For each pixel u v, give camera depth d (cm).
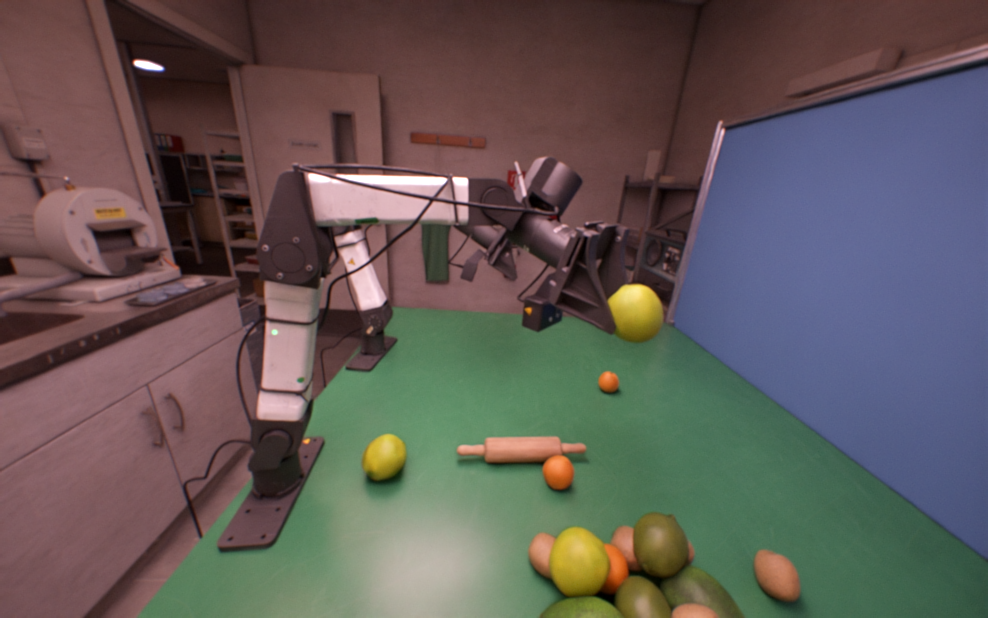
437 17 241.1
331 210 38.2
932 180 57.6
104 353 97.1
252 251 595.4
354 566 42.5
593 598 35.6
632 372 94.8
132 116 159.7
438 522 48.8
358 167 35.9
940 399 55.0
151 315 108.1
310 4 235.6
